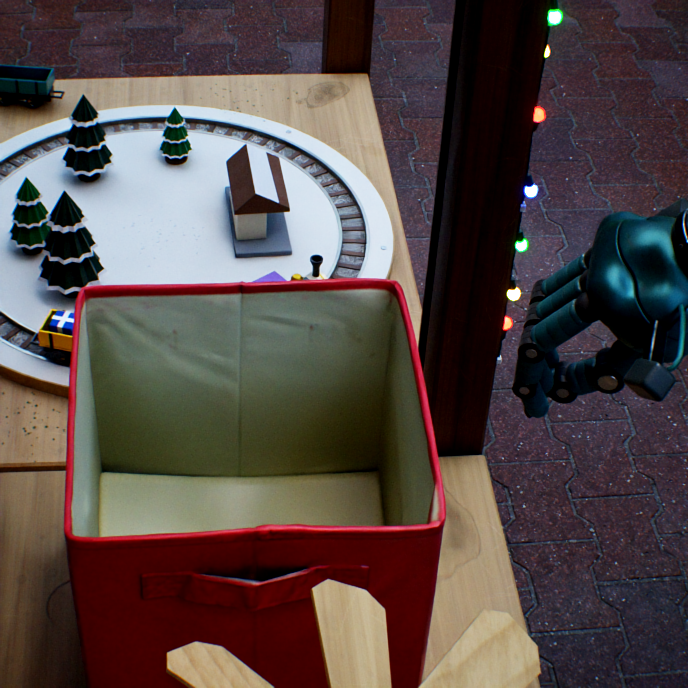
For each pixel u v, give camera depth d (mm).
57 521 1338
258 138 2022
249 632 1047
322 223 1862
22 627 1239
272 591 992
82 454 1099
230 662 730
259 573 1001
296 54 3751
